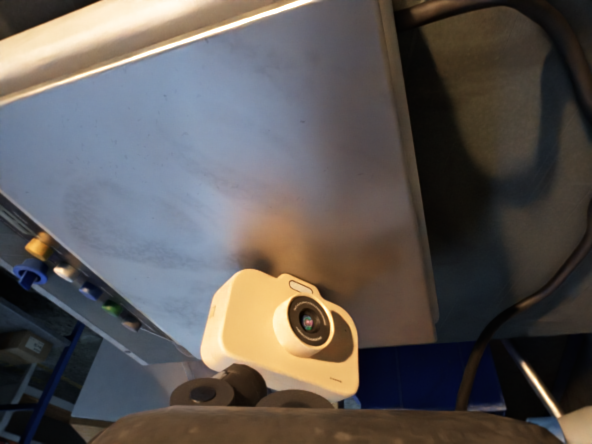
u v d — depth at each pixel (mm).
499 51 243
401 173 199
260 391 178
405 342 330
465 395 355
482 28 235
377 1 143
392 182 204
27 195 232
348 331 272
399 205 215
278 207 224
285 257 257
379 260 252
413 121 284
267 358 225
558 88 258
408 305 288
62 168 214
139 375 1553
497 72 253
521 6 195
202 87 172
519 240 367
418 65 254
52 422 3410
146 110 183
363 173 201
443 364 628
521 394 832
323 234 238
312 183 208
